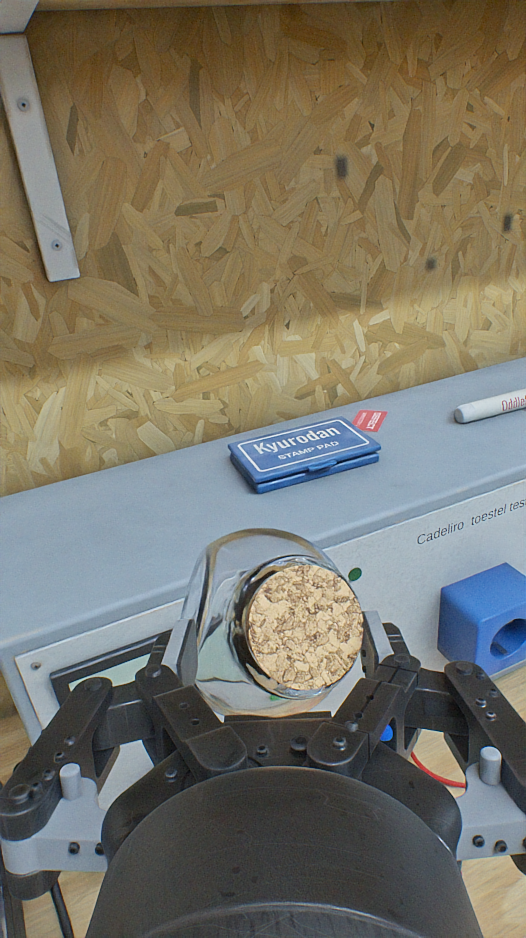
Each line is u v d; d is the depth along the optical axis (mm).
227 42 461
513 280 667
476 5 526
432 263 615
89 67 433
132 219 485
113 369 529
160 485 513
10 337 485
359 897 90
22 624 375
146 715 196
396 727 175
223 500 482
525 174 617
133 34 435
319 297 580
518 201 627
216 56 462
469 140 576
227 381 577
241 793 110
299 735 162
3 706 626
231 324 556
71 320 498
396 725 175
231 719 177
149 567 414
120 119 454
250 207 519
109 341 517
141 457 574
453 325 659
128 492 507
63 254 465
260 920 85
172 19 441
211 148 487
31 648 371
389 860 100
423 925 91
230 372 575
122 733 194
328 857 96
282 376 599
